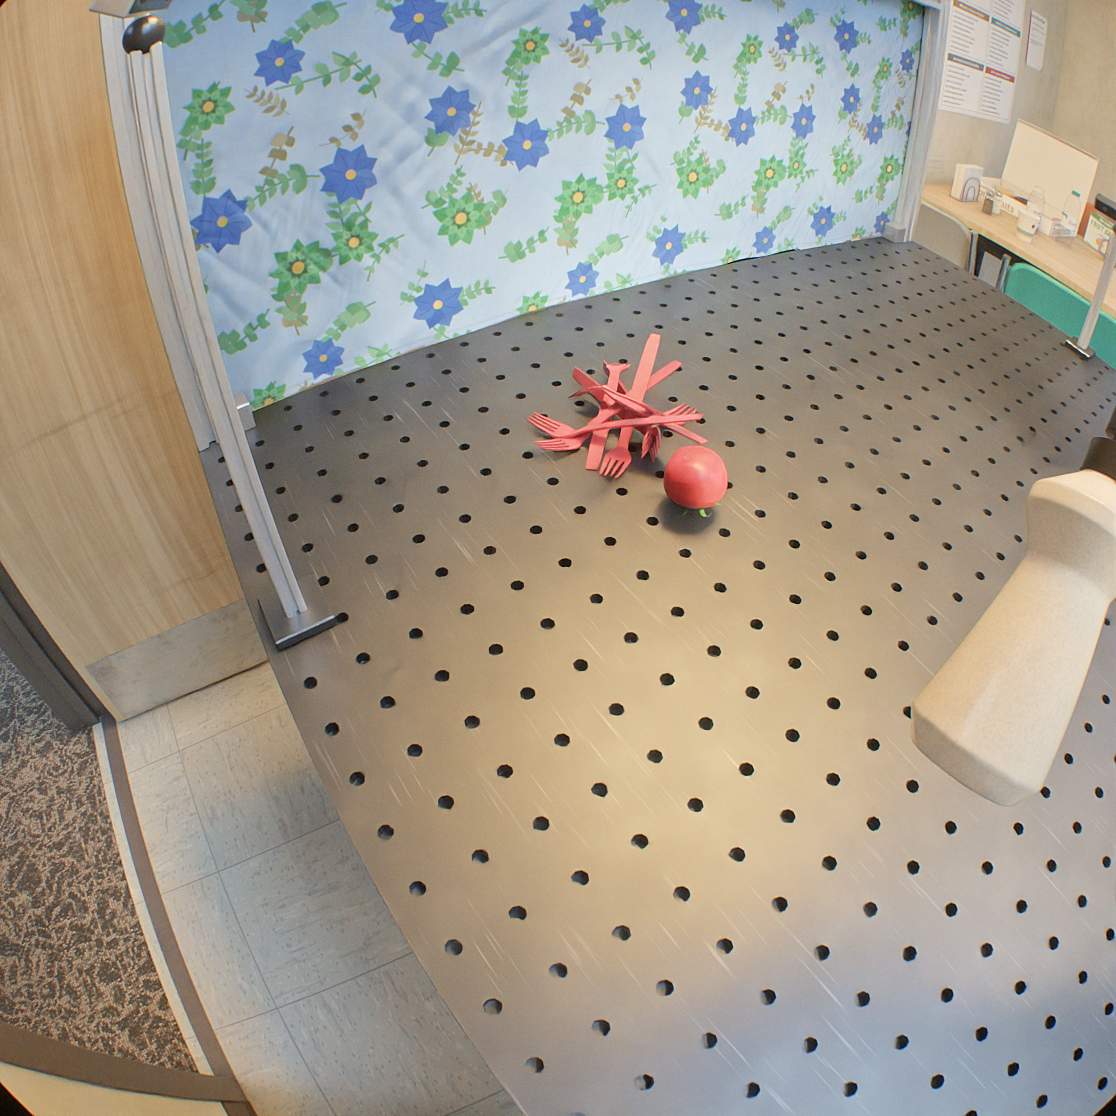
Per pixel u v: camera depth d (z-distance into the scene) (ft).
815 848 1.514
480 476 2.430
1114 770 1.554
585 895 1.455
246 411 2.583
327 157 2.231
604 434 2.541
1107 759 1.585
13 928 3.088
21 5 1.430
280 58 1.857
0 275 2.252
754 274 3.668
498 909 1.428
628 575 2.124
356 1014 3.188
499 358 2.966
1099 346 3.797
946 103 5.662
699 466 2.154
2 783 3.885
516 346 3.037
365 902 3.702
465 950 1.354
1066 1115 0.846
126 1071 1.777
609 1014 1.252
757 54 2.870
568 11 2.283
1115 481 0.716
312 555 2.168
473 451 2.524
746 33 2.738
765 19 2.732
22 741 4.180
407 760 1.690
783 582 2.106
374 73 2.091
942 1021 1.148
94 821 3.833
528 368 2.909
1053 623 0.718
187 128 1.835
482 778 1.663
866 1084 1.069
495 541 2.217
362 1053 3.015
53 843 3.644
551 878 1.484
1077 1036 1.010
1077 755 1.612
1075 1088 0.897
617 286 3.437
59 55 1.753
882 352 3.128
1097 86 5.885
